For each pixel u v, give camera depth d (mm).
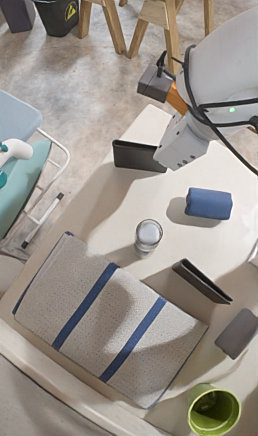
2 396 289
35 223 1429
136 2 2019
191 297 504
